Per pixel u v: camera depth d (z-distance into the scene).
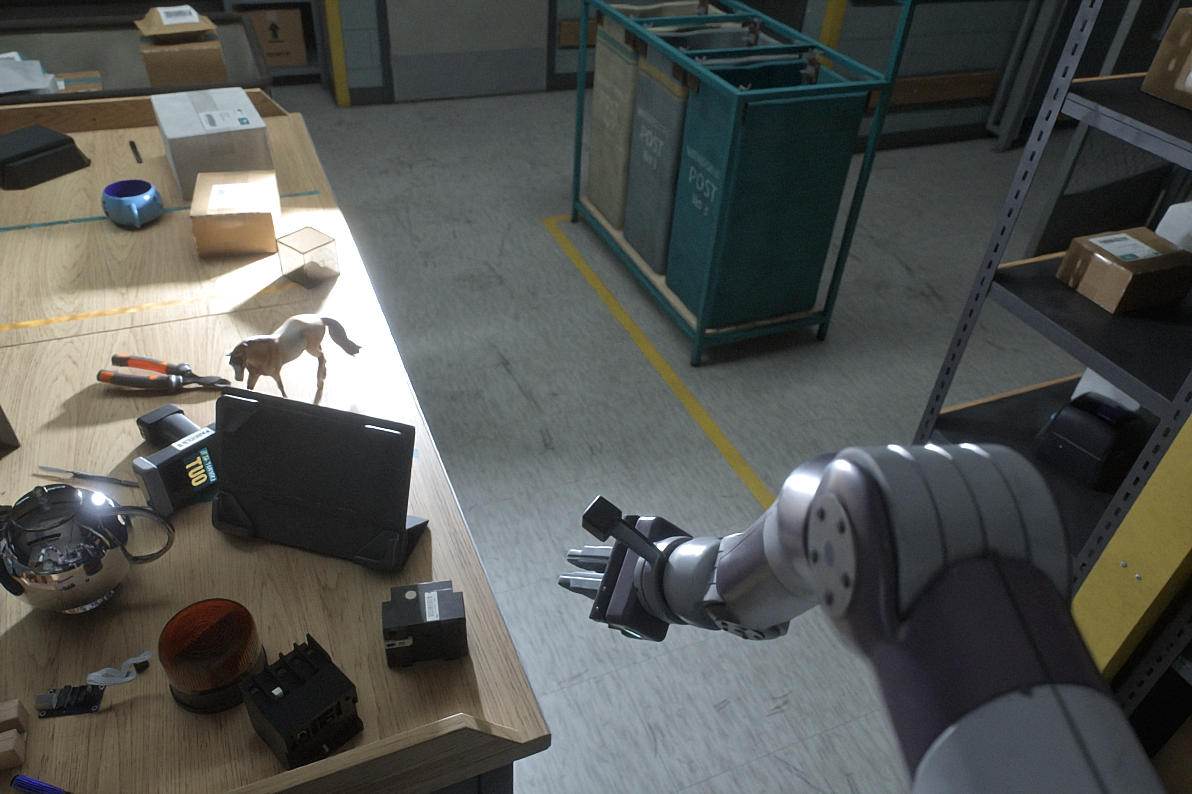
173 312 1.485
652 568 0.669
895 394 2.876
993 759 0.275
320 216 1.801
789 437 2.661
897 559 0.324
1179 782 1.646
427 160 4.151
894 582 0.324
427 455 1.238
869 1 4.046
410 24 4.514
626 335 3.054
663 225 3.040
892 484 0.333
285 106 4.593
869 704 1.932
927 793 0.291
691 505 2.397
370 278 3.250
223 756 0.866
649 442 2.599
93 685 0.902
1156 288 1.626
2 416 1.162
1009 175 4.475
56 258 1.601
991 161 4.616
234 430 1.052
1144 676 1.556
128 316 1.467
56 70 2.643
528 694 0.943
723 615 0.602
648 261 3.207
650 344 3.018
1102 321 1.605
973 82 4.571
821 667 2.001
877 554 0.327
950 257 3.694
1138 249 1.655
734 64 2.757
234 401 1.030
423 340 2.949
